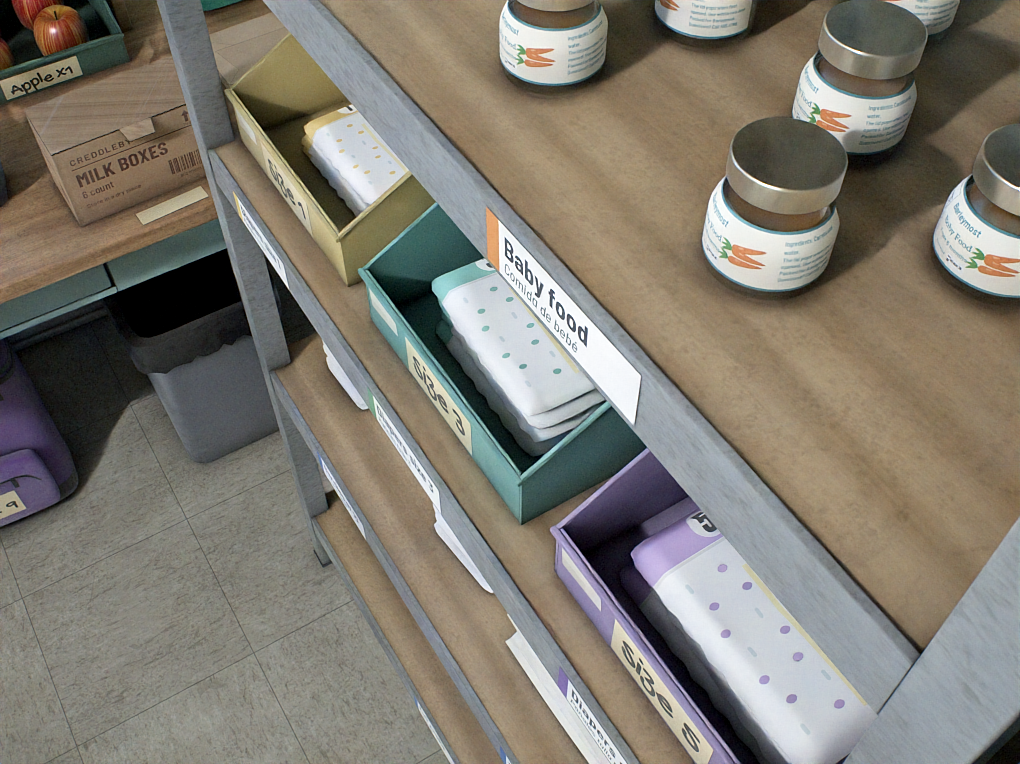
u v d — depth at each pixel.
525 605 0.801
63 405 2.085
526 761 1.107
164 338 1.689
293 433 1.558
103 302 1.776
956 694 0.350
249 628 1.786
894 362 0.459
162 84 1.308
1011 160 0.445
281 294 2.271
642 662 0.731
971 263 0.467
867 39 0.501
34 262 1.277
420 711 1.565
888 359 0.460
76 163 1.252
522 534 0.842
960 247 0.468
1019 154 0.448
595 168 0.540
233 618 1.797
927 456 0.428
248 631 1.782
